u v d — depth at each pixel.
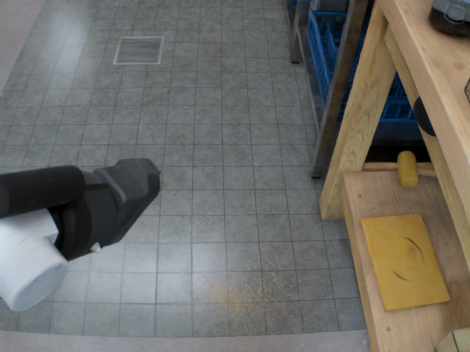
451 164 0.621
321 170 1.639
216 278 1.390
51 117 1.713
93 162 1.604
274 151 1.732
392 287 1.141
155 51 2.024
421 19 0.774
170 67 1.963
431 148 0.807
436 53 0.714
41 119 1.701
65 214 0.414
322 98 1.629
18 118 1.691
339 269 1.457
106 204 0.467
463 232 0.696
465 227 0.691
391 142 1.565
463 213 0.697
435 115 0.667
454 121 0.619
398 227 1.257
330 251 1.495
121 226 0.544
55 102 1.765
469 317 1.126
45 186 0.369
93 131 1.693
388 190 1.357
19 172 0.355
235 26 2.200
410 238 1.239
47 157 1.592
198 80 1.929
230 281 1.389
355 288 1.421
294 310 1.354
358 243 1.233
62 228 0.414
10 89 1.785
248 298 1.362
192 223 1.500
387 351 1.052
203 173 1.631
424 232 1.256
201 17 2.221
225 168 1.656
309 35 1.846
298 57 2.040
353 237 1.300
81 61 1.934
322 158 1.592
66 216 0.414
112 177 0.503
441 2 0.726
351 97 1.234
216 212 1.538
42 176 0.371
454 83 0.672
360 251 1.218
